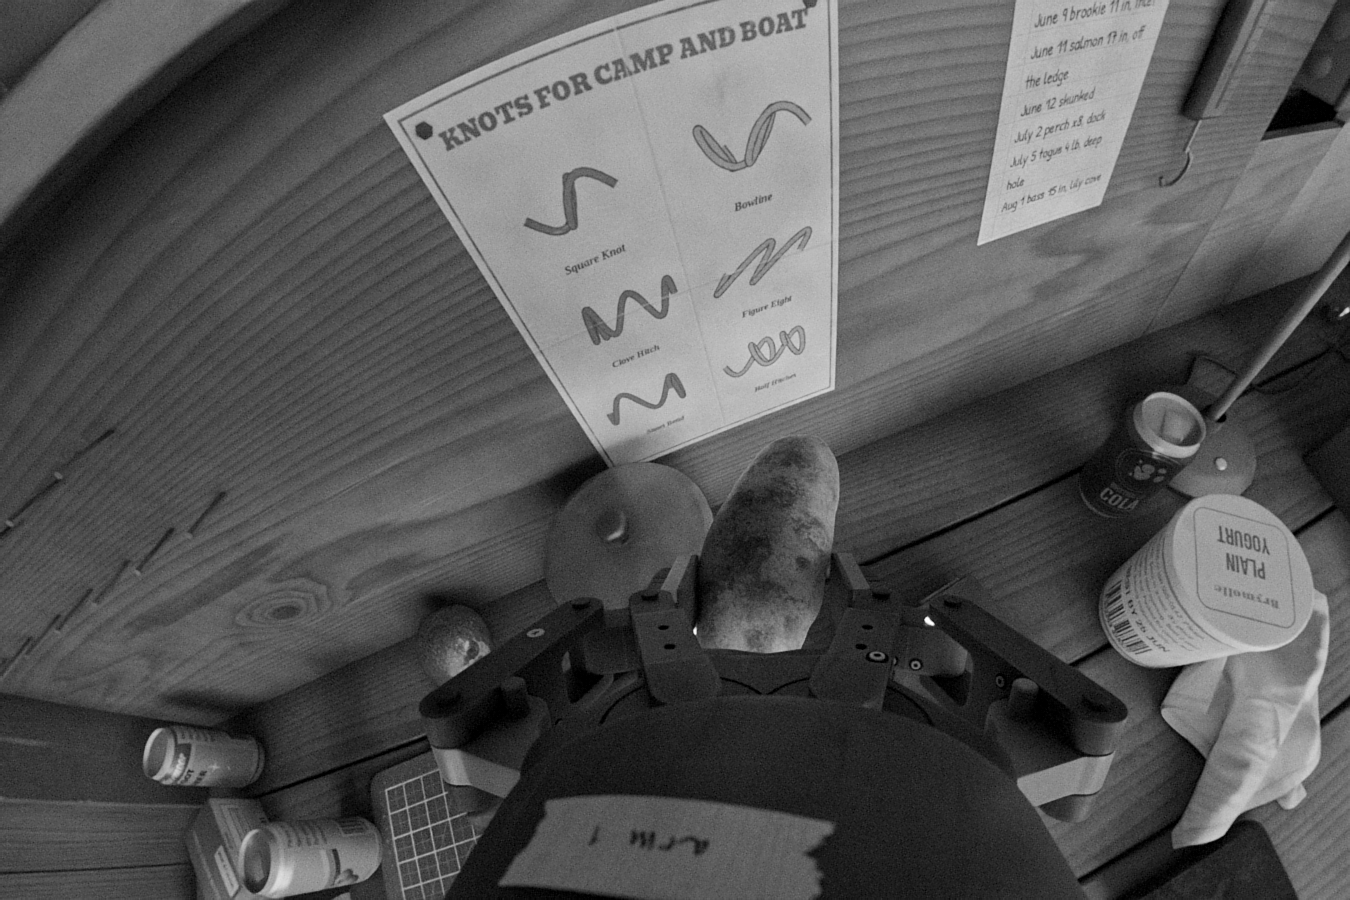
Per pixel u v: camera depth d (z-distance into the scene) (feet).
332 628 1.435
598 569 1.037
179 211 0.454
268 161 0.465
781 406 1.298
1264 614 0.798
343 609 1.371
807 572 0.522
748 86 0.607
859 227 0.886
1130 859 0.990
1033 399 1.568
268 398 0.738
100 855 1.216
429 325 0.766
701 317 0.965
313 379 0.751
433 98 0.491
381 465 0.981
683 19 0.507
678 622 0.352
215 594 1.081
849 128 0.703
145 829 1.419
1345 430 1.083
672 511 1.061
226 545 0.967
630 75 0.551
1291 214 1.160
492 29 0.452
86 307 0.471
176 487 0.783
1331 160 0.970
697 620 0.547
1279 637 0.773
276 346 0.672
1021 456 1.493
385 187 0.559
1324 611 1.005
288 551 1.073
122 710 1.340
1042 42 0.618
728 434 1.330
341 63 0.417
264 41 0.362
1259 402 1.380
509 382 0.937
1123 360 1.560
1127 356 1.563
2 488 0.580
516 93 0.524
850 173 0.778
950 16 0.567
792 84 0.618
